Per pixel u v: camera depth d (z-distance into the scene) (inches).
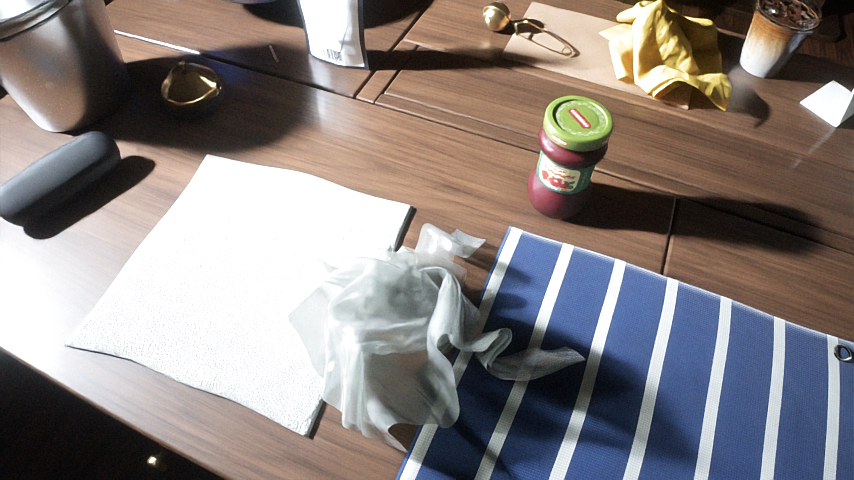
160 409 19.31
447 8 34.69
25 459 50.19
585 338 21.19
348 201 24.94
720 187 26.02
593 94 29.87
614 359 20.68
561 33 32.99
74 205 24.52
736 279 22.94
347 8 27.42
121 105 29.02
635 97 29.82
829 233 24.49
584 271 22.93
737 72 31.49
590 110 21.43
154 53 31.80
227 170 26.03
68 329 21.08
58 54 24.01
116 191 25.37
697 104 29.62
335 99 29.30
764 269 23.25
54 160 23.88
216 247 23.43
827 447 18.63
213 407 19.42
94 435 51.96
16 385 54.64
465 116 28.71
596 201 25.35
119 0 35.50
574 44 32.34
